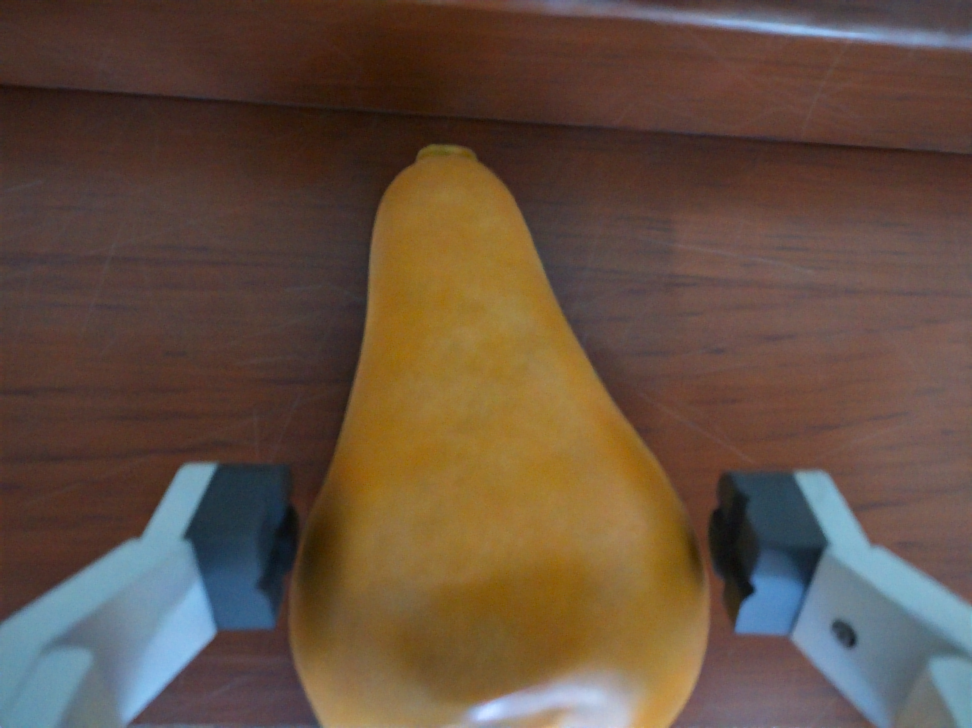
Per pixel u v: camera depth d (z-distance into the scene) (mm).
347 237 166
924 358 179
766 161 184
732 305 175
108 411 153
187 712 144
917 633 84
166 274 160
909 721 80
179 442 153
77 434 151
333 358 161
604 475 103
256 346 159
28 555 146
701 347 172
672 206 178
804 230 182
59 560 146
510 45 145
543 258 171
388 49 147
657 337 171
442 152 153
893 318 180
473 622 90
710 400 170
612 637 94
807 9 140
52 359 153
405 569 94
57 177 160
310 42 145
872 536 169
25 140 161
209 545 93
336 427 158
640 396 168
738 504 104
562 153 177
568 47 146
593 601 94
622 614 95
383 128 172
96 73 156
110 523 149
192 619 97
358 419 119
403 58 150
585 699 94
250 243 163
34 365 153
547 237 173
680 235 177
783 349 175
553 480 100
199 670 146
